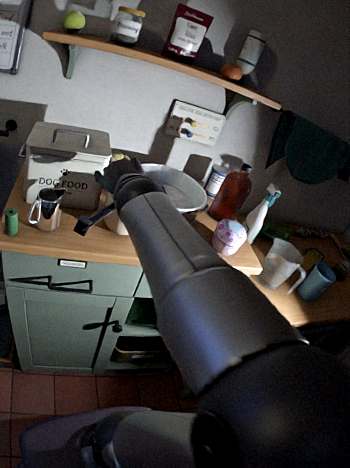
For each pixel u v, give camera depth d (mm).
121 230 704
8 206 654
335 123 1083
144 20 704
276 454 86
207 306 169
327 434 86
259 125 1032
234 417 105
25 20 601
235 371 129
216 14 725
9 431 864
